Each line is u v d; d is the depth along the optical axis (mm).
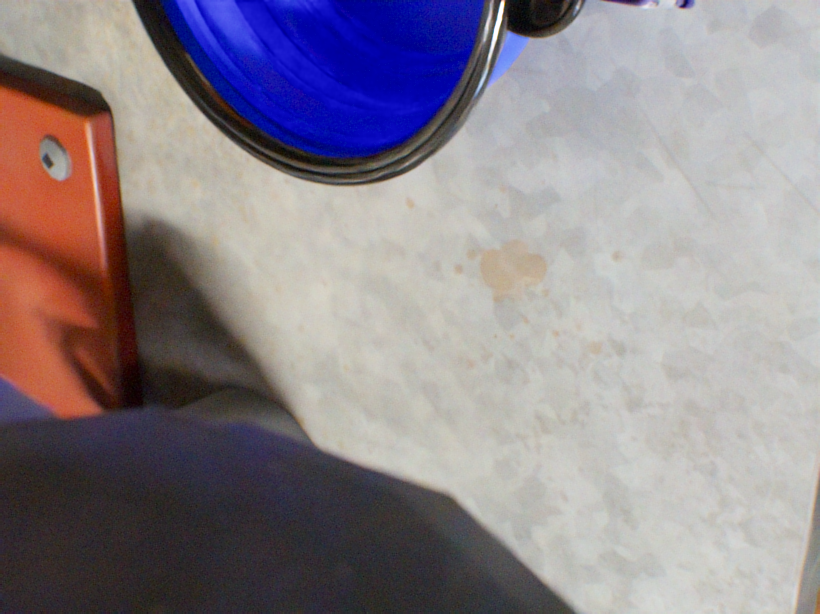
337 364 454
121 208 498
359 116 360
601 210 360
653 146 342
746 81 319
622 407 380
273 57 376
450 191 392
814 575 371
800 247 326
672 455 375
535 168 369
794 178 320
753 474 360
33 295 541
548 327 387
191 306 495
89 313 519
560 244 373
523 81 360
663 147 340
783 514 358
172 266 494
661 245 351
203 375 507
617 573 406
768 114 318
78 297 520
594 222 363
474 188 386
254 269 464
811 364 336
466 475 433
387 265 420
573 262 372
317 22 384
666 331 361
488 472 426
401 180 403
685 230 345
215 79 369
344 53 380
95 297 512
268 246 454
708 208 338
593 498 401
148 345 523
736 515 368
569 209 366
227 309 482
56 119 485
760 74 316
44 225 516
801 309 332
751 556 370
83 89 489
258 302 469
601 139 351
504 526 430
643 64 335
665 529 387
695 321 353
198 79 368
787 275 331
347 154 344
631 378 374
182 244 485
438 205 397
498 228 385
